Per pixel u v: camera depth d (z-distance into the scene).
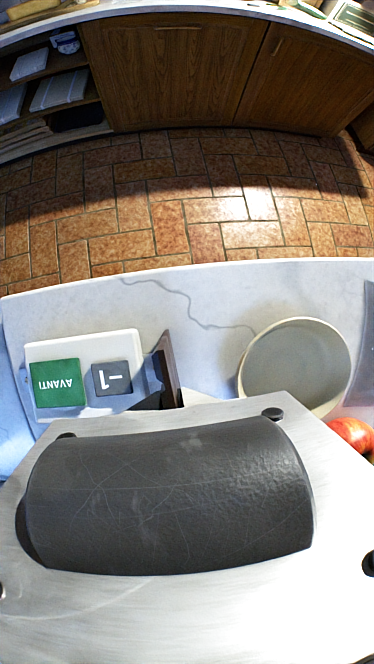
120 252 1.085
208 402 0.102
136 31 0.246
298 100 0.631
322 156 1.032
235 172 1.045
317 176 1.052
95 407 0.192
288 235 1.096
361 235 1.103
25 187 1.011
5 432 0.255
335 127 0.792
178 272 0.210
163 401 0.100
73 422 0.072
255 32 0.238
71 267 1.084
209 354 0.220
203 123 0.880
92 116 0.851
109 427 0.068
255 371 0.213
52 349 0.195
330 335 0.192
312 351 0.212
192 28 0.236
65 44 0.282
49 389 0.187
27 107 0.600
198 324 0.216
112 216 1.060
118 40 0.282
